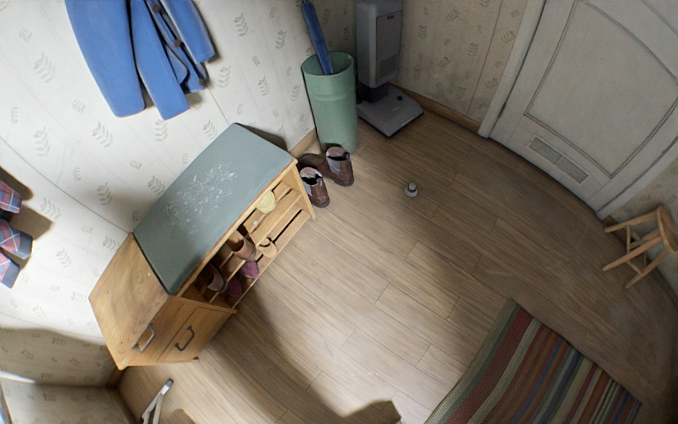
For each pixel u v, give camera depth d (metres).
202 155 0.740
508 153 1.159
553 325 0.757
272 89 0.883
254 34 0.663
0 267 0.191
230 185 0.669
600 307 0.725
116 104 0.380
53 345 0.428
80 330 0.554
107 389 0.710
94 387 0.643
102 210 0.537
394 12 0.819
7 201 0.203
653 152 0.449
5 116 0.156
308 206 0.981
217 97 0.708
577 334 0.707
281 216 0.867
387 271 0.967
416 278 0.941
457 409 0.683
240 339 0.894
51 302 0.419
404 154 1.208
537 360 0.704
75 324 0.528
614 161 0.682
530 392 0.649
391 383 0.775
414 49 1.081
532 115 0.919
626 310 0.665
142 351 0.482
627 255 0.642
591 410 0.498
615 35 0.333
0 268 0.191
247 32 0.638
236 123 0.839
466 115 1.204
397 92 1.310
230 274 0.788
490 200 1.051
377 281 0.953
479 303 0.862
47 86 0.239
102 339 0.668
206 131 0.749
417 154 1.201
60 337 0.462
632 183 0.634
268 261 0.975
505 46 0.753
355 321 0.894
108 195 0.538
